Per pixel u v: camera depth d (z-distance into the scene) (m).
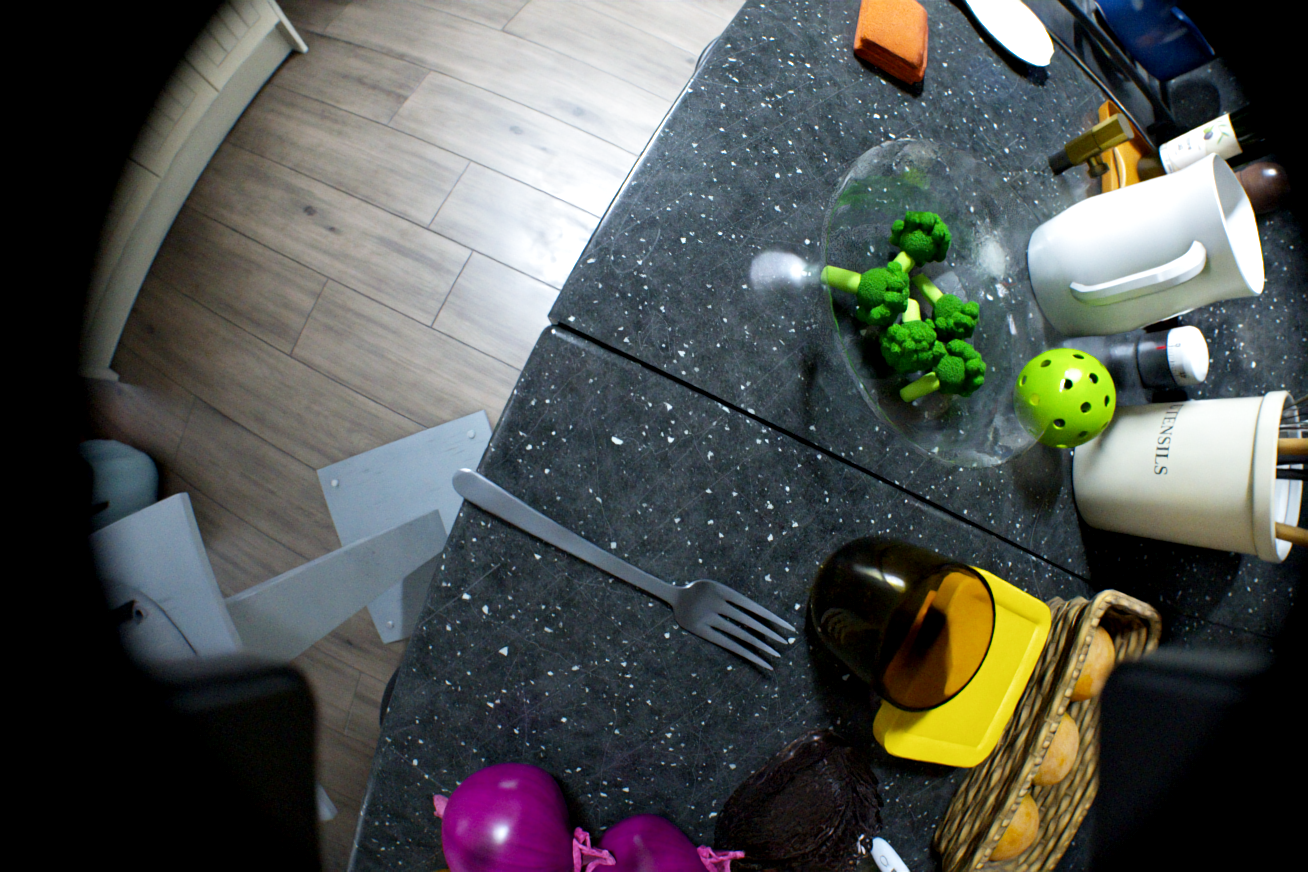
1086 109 0.366
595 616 0.220
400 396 0.991
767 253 0.254
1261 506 0.162
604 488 0.225
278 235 0.913
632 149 1.163
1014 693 0.234
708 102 0.251
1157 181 0.205
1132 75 0.349
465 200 1.048
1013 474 0.294
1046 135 0.336
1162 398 0.363
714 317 0.244
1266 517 0.159
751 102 0.258
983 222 0.301
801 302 0.257
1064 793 0.256
